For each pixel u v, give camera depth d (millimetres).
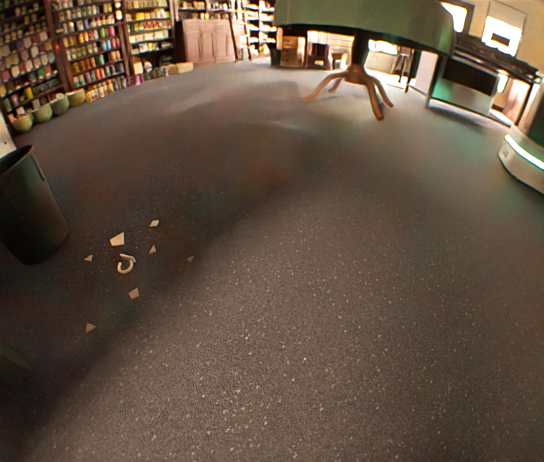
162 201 661
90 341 359
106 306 415
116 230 571
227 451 265
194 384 333
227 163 821
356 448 268
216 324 411
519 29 2214
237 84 1973
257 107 1357
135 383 321
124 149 947
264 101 1473
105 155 915
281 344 390
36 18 1127
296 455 264
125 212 624
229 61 3917
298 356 376
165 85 2190
